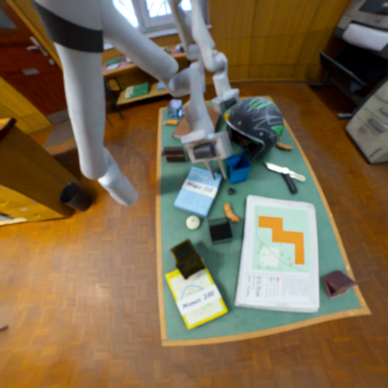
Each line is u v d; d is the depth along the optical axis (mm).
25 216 1454
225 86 746
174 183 798
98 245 1485
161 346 1069
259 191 735
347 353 926
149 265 1368
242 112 628
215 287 552
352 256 1191
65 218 1657
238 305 536
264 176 767
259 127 619
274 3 1557
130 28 283
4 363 1105
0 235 1650
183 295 550
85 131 376
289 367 924
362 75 1634
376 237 1228
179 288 562
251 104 618
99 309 1220
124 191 676
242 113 627
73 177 1762
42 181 1306
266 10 1595
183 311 525
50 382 1019
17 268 1439
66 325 1168
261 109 605
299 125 1923
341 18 1731
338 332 975
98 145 435
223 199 736
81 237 1538
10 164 1031
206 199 714
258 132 630
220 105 813
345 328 981
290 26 1729
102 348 1077
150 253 1413
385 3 1384
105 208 1658
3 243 1594
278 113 632
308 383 884
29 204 1247
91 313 1206
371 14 1462
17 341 1152
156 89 2170
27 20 1520
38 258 1470
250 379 919
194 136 475
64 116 2515
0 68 1824
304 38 1841
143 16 1613
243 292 551
